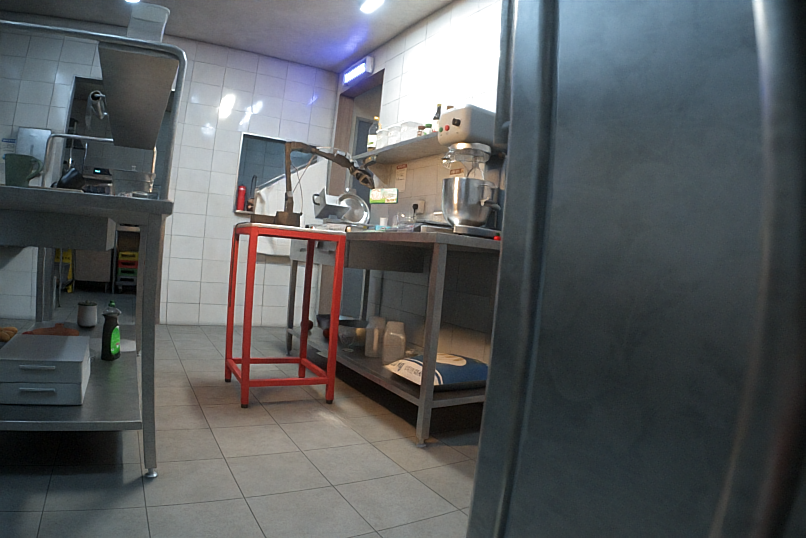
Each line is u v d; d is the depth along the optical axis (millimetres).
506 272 455
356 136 4785
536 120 430
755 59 255
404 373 2163
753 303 259
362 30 3595
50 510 1011
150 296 1305
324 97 4554
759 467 114
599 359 359
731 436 263
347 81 4231
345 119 4601
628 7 339
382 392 2666
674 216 311
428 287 3089
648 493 309
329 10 3272
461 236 1881
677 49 305
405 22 3407
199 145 3949
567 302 391
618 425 338
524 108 442
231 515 1211
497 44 2620
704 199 291
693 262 297
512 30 516
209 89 3937
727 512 121
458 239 1874
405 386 2105
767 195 122
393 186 3540
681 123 305
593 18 370
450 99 2991
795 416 109
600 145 367
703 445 279
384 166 3575
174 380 2387
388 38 3719
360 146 4831
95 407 1337
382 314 3570
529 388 436
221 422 1908
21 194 1052
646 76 329
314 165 4471
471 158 2194
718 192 282
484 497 457
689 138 300
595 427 356
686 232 302
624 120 347
